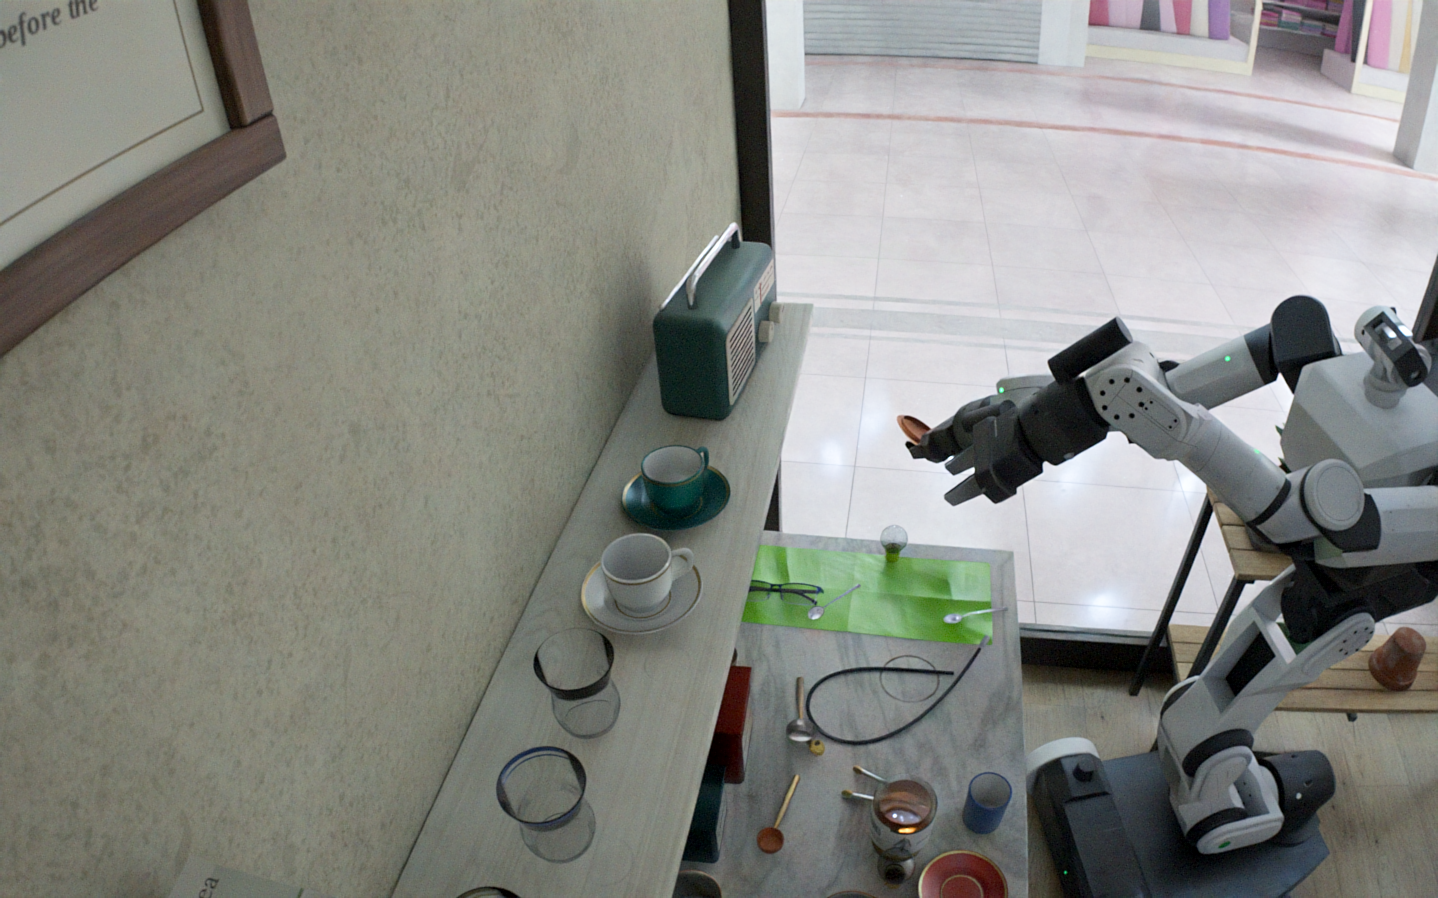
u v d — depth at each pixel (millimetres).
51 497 295
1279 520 833
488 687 724
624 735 679
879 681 1252
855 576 1423
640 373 1114
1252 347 1200
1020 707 1192
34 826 280
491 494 716
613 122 924
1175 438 842
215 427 393
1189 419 833
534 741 678
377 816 556
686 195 1267
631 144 994
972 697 1215
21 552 281
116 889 322
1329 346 1094
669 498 854
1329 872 1713
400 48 509
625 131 967
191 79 334
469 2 585
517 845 603
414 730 607
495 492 723
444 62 565
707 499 894
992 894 962
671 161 1170
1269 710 1334
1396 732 1985
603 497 918
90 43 273
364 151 490
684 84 1199
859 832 1060
